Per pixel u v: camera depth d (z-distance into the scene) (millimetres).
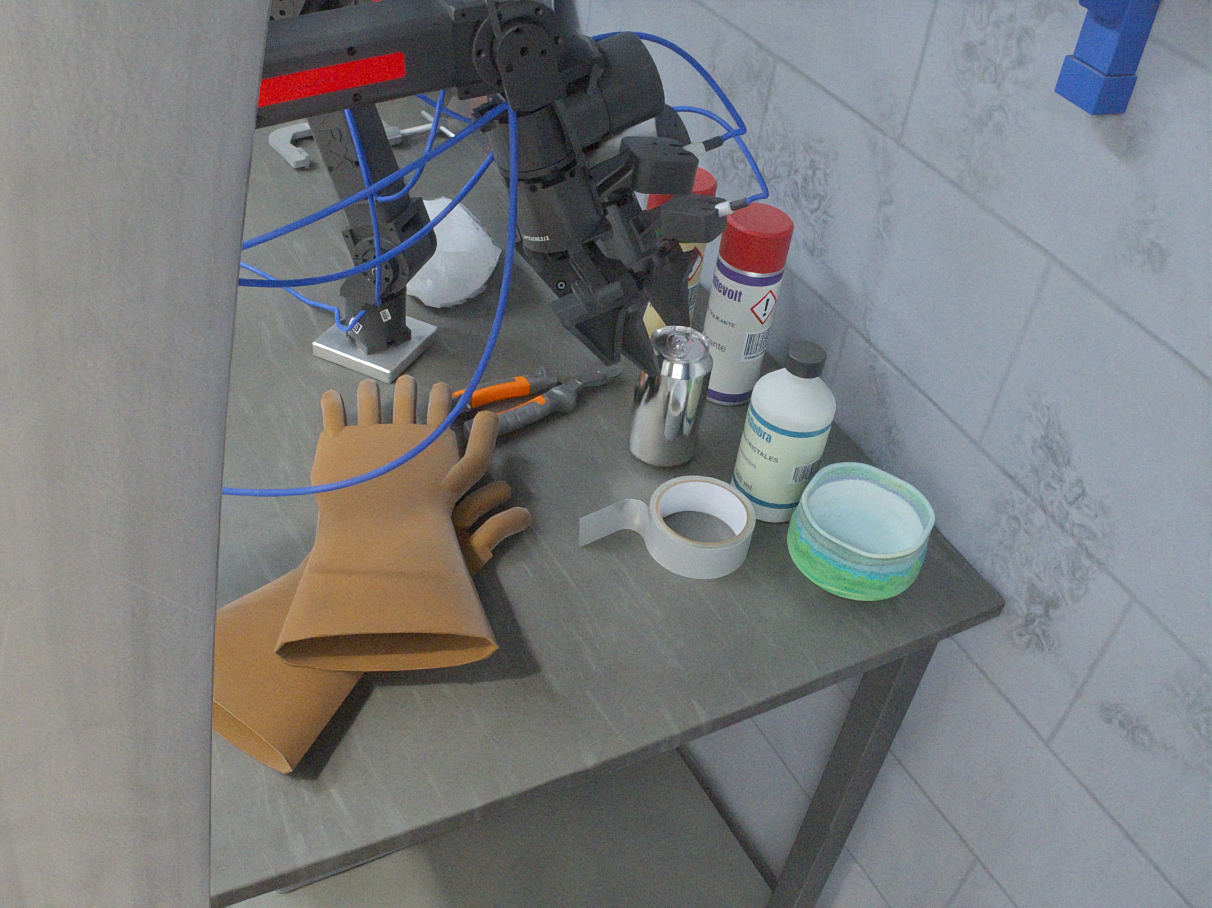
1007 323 994
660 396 1068
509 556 1008
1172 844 941
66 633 138
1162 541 895
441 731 858
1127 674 954
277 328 1206
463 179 1507
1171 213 823
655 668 937
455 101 1647
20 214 104
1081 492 961
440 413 1065
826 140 1148
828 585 998
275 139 1493
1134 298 870
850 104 1105
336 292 1271
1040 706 1055
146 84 103
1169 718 921
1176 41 782
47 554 129
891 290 1116
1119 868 1002
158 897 180
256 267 1287
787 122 1195
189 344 123
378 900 1405
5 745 143
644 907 1458
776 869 1568
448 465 1015
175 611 145
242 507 1001
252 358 1161
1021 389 996
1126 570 934
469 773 834
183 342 122
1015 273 973
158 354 122
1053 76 887
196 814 172
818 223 1190
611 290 776
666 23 1348
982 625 1104
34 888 163
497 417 1082
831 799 1255
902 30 1020
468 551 977
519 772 841
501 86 718
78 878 167
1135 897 990
